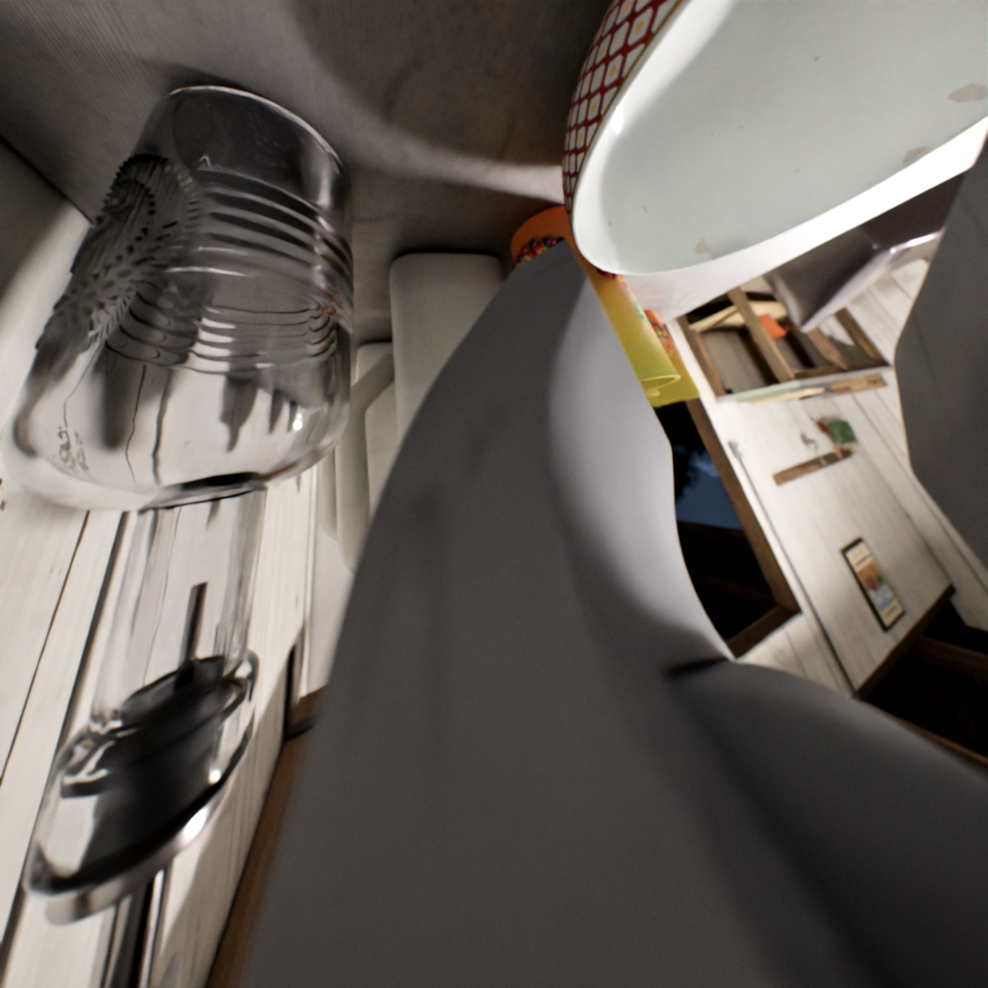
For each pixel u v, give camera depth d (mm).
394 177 155
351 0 95
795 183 144
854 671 1768
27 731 120
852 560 2131
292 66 107
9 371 116
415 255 206
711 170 161
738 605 3876
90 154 122
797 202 144
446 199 174
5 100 102
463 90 124
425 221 187
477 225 198
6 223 116
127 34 93
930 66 107
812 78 128
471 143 145
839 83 125
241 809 312
